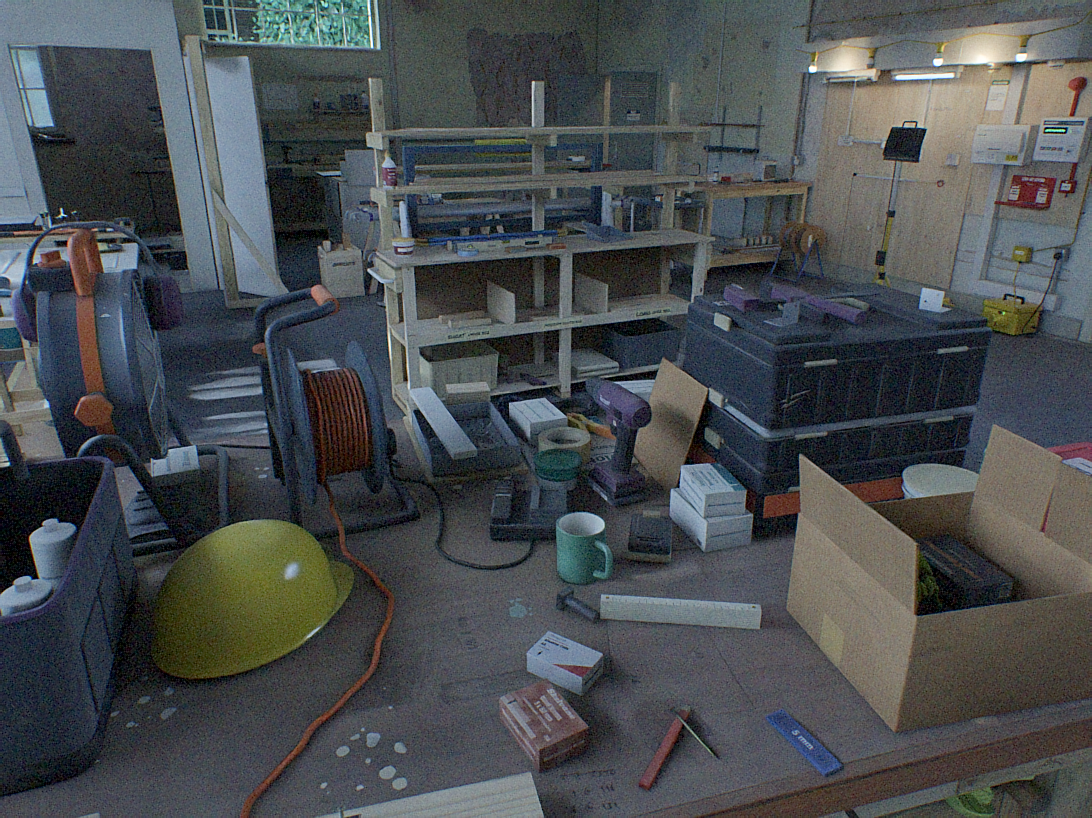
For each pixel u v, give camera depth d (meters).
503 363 4.812
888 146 5.367
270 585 1.087
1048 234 6.020
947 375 1.409
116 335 1.269
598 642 1.141
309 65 10.012
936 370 1.397
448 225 4.991
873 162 7.344
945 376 1.408
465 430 1.779
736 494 1.355
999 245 6.379
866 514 0.977
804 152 8.128
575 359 4.940
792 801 0.904
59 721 0.890
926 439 1.447
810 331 1.318
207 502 1.535
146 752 0.953
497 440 1.716
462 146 4.866
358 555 1.357
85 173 9.394
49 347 1.231
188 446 1.689
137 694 1.045
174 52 6.679
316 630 1.146
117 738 0.974
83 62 9.050
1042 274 6.104
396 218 4.926
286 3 14.641
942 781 0.972
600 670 1.071
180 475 1.540
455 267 4.652
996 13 6.145
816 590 1.128
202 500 1.496
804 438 1.366
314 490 1.359
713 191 7.584
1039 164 5.988
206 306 6.844
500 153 5.035
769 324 1.359
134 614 1.204
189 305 6.872
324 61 10.069
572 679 1.036
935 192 6.807
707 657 1.112
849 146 7.569
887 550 0.950
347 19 14.143
